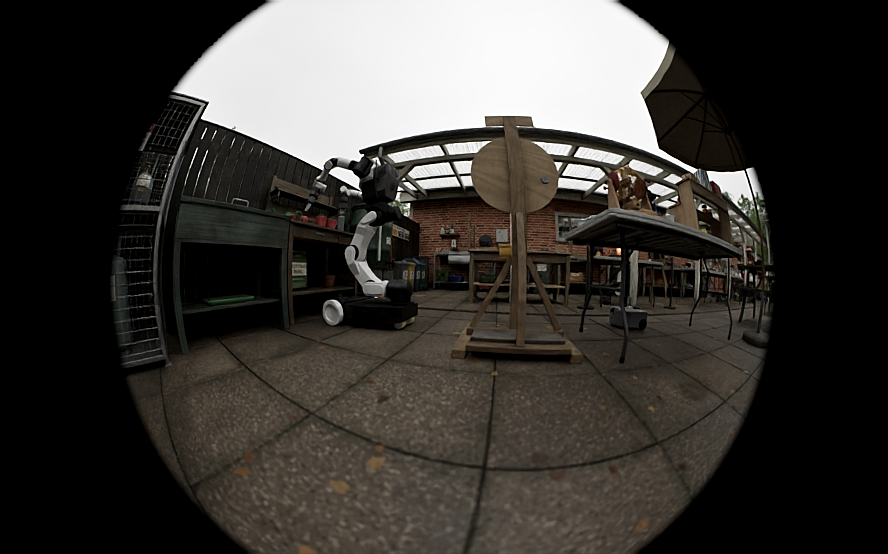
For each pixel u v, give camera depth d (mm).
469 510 213
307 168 1846
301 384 594
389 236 2586
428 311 2211
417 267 4308
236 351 678
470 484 282
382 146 2565
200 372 374
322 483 229
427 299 3190
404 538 143
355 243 1608
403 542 133
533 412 520
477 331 1135
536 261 1168
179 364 311
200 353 495
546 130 1955
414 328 1519
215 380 391
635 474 158
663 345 776
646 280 3909
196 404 220
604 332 1259
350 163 1329
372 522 168
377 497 232
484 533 154
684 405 252
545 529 132
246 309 1308
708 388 215
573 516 139
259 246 966
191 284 733
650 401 380
